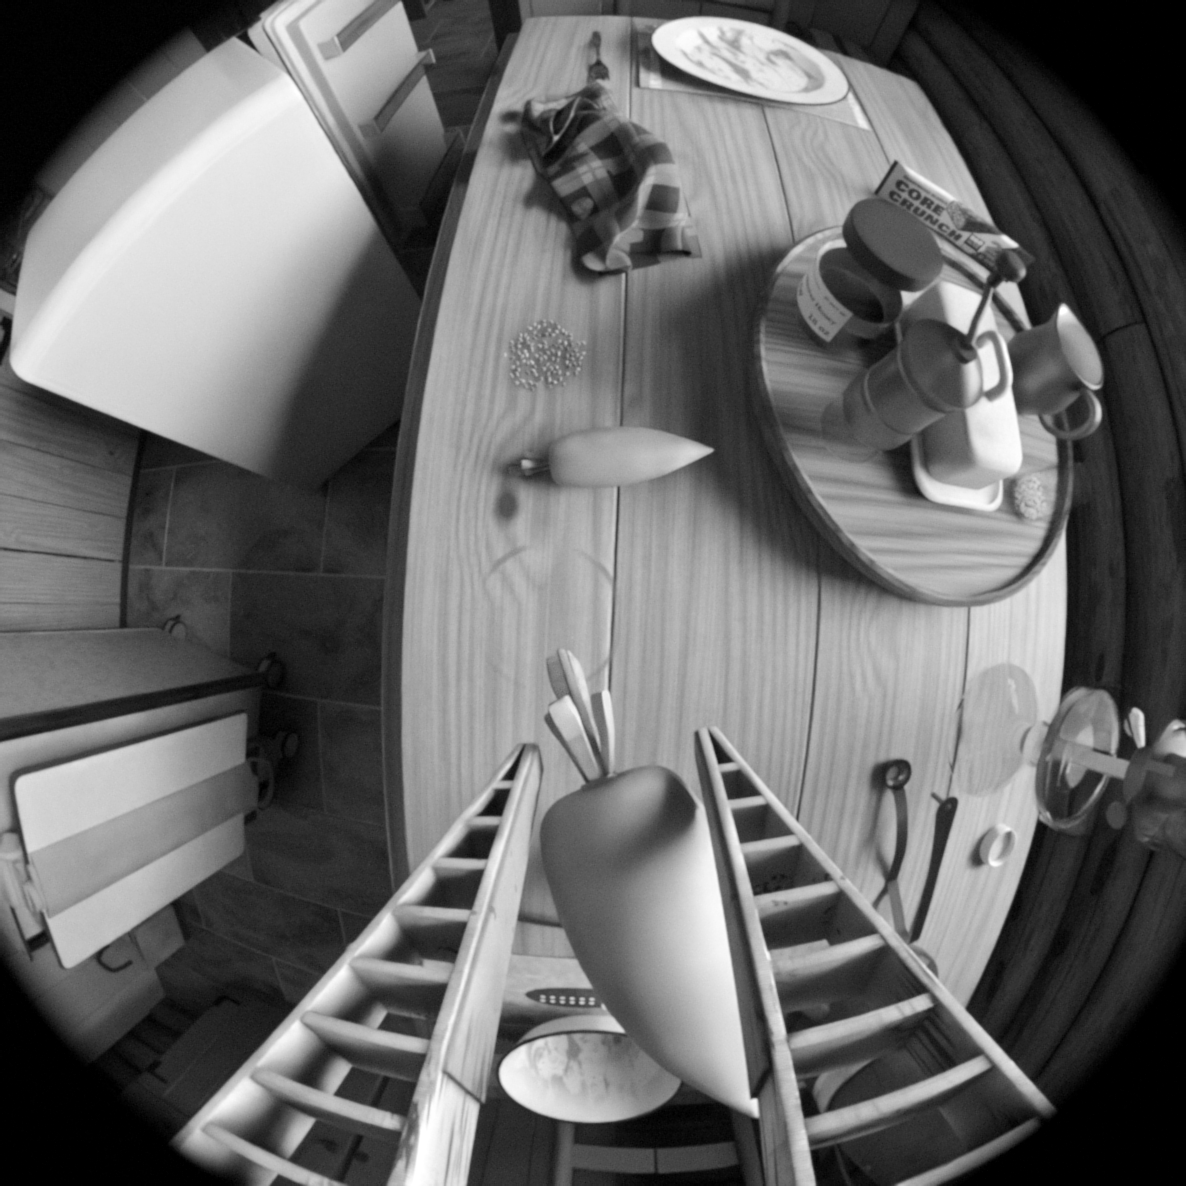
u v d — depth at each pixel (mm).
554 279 373
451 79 1177
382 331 798
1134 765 177
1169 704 374
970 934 350
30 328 258
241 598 1127
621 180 338
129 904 459
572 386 370
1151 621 428
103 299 320
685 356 369
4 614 601
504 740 363
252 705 995
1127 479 478
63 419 738
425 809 362
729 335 370
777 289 330
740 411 368
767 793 86
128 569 1134
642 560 365
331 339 722
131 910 460
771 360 328
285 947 1097
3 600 598
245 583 1128
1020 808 354
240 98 260
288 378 726
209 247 393
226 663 998
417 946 67
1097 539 557
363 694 1116
